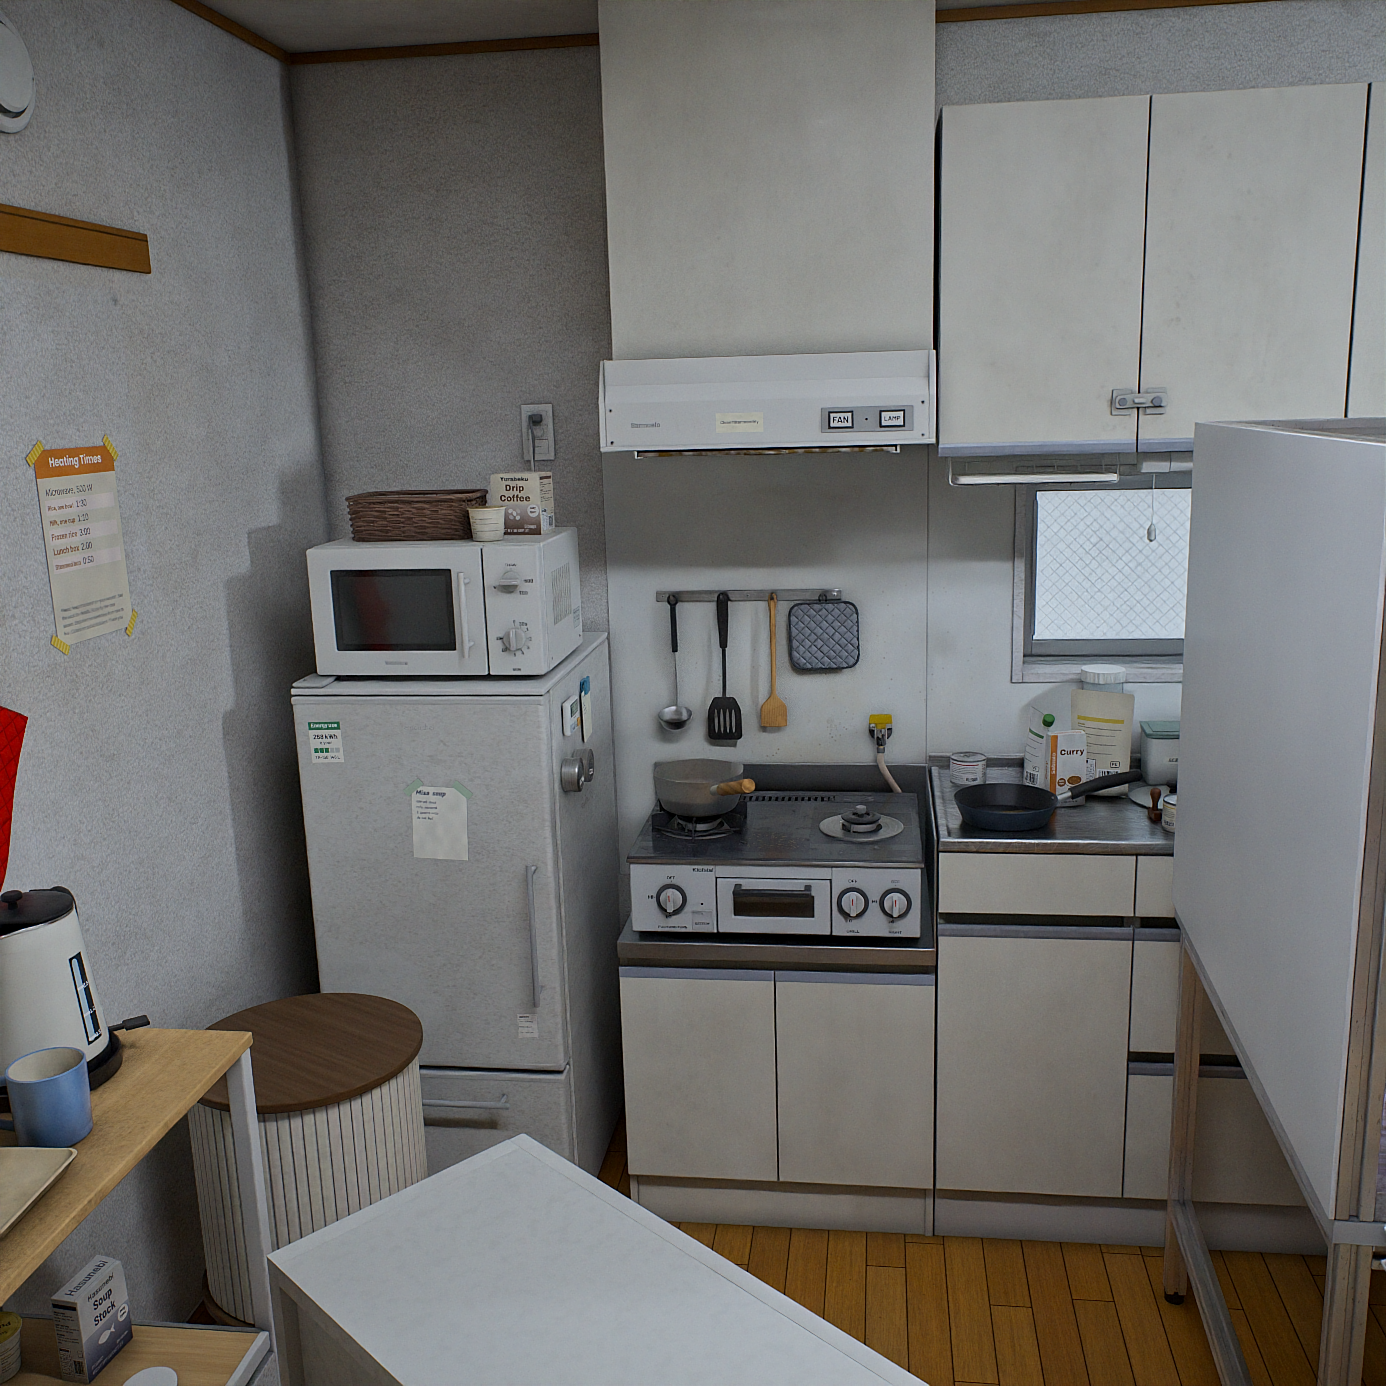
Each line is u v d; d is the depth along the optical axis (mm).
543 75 2787
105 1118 1540
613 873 3062
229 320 2589
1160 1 2602
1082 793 2611
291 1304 1475
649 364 2406
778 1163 2764
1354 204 2327
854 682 2976
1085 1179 2613
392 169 2868
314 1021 2343
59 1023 1577
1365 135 2312
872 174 2419
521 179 2838
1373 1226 1454
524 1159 1645
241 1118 1744
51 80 2033
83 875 2113
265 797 2740
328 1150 2116
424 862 2524
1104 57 2644
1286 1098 1629
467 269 2893
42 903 1595
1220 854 1989
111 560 2188
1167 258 2385
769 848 2619
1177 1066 2389
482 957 2551
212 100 2524
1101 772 2722
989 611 2904
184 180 2422
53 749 2037
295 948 2880
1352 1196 1460
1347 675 1407
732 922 2599
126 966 2234
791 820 2786
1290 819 1618
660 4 2403
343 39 2741
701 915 2607
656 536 2962
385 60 2821
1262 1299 2492
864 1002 2593
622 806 3109
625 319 2531
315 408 2984
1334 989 1445
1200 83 2632
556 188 2833
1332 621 1459
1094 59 2647
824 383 2371
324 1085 2121
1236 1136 2554
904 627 2935
